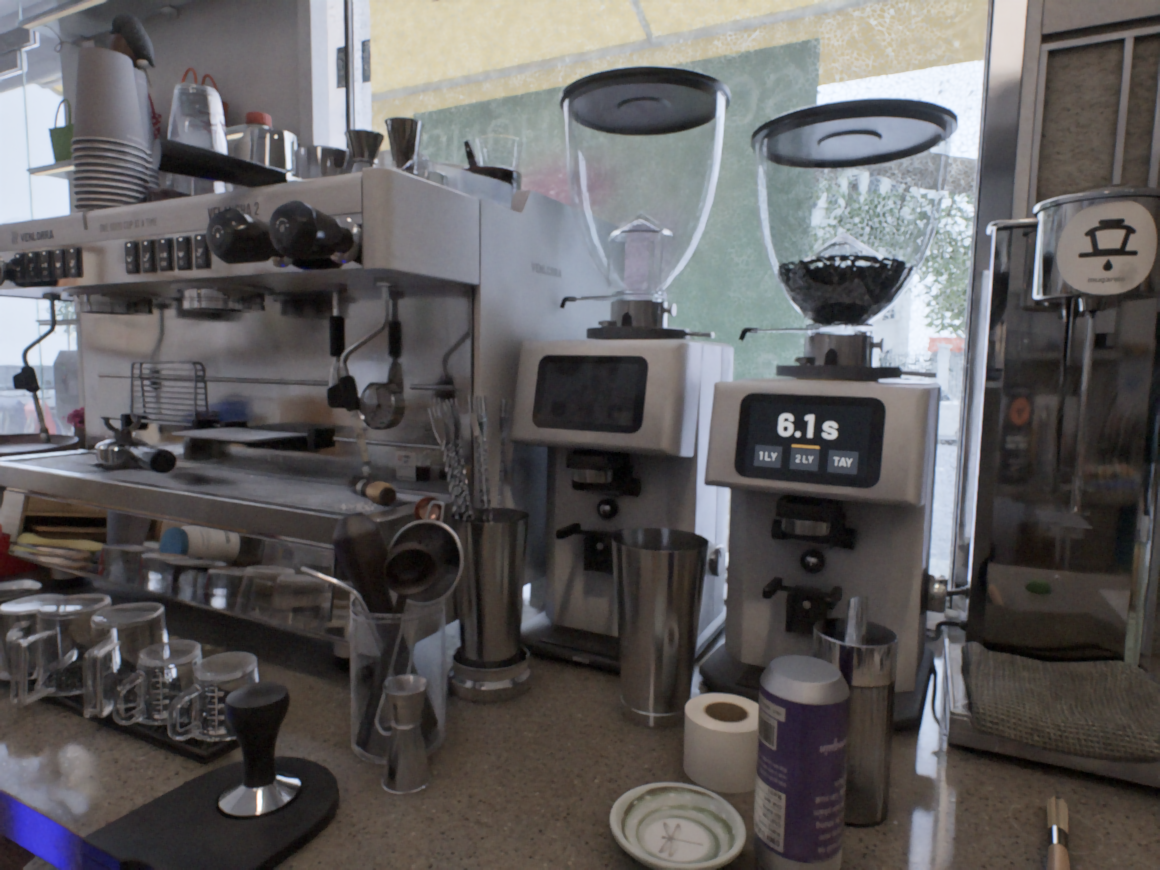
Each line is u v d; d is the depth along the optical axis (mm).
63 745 652
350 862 506
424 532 676
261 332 991
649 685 691
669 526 846
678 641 684
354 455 928
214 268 801
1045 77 896
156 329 1099
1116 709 651
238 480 949
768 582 794
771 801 479
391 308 880
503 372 872
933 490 817
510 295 876
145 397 1110
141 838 511
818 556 756
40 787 588
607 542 801
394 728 592
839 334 779
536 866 504
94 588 1091
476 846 524
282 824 528
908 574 737
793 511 710
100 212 893
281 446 991
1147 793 604
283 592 782
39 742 656
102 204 967
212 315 1036
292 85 1510
